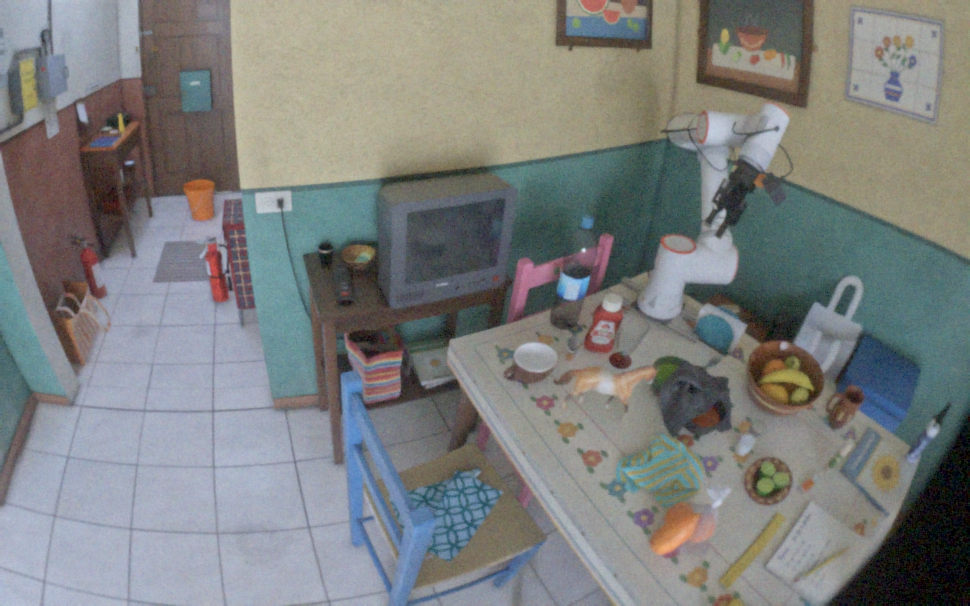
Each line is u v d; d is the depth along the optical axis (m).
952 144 0.339
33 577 0.425
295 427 1.439
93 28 2.774
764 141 0.635
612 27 1.565
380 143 1.415
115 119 2.921
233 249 1.965
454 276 1.137
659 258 0.973
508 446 0.710
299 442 1.360
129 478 1.032
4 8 1.503
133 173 3.641
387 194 1.111
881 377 0.367
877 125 0.695
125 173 3.309
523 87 1.513
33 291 1.295
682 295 0.947
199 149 3.768
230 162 3.860
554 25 1.500
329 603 0.653
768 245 1.173
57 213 1.999
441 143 1.471
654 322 0.955
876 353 0.464
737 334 0.721
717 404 0.558
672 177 1.763
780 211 1.134
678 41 1.697
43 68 1.734
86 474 0.982
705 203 0.994
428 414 1.510
